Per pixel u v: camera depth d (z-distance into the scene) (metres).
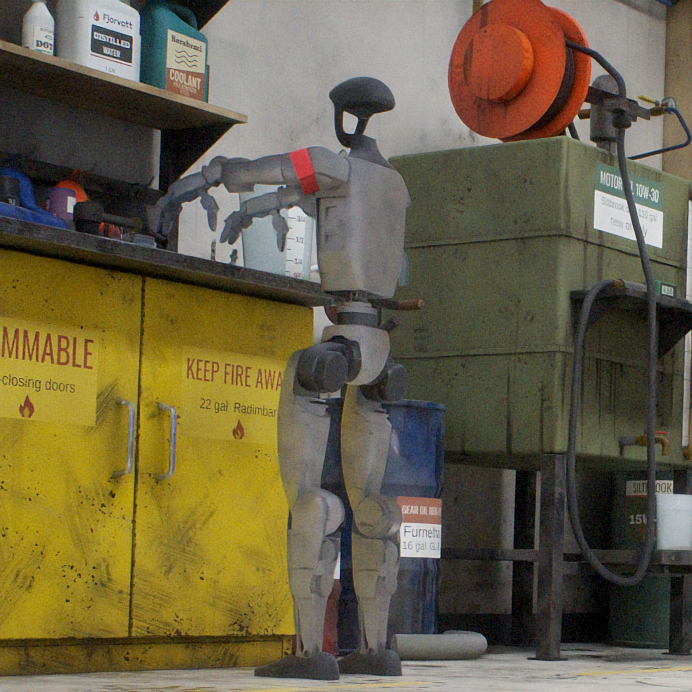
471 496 6.044
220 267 4.173
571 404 5.054
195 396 4.252
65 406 3.943
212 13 4.820
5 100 4.523
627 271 5.481
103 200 4.776
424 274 5.459
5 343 3.816
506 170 5.321
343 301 4.180
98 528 4.018
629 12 6.822
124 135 4.834
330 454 5.088
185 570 4.227
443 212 5.434
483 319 5.337
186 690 3.580
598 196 5.353
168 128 4.849
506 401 5.279
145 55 4.635
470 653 5.077
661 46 7.004
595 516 6.637
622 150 5.374
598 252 5.354
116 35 4.505
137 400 4.110
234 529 4.355
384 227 4.175
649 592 6.171
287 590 4.502
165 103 4.584
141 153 4.881
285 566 4.496
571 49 5.555
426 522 5.124
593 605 6.627
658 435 5.622
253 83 5.222
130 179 4.850
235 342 4.358
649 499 5.154
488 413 5.311
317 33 5.439
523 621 6.059
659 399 5.627
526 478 6.080
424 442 5.120
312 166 4.057
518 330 5.270
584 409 5.295
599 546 6.658
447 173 5.433
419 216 5.481
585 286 5.300
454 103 5.623
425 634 4.985
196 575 4.255
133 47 4.546
